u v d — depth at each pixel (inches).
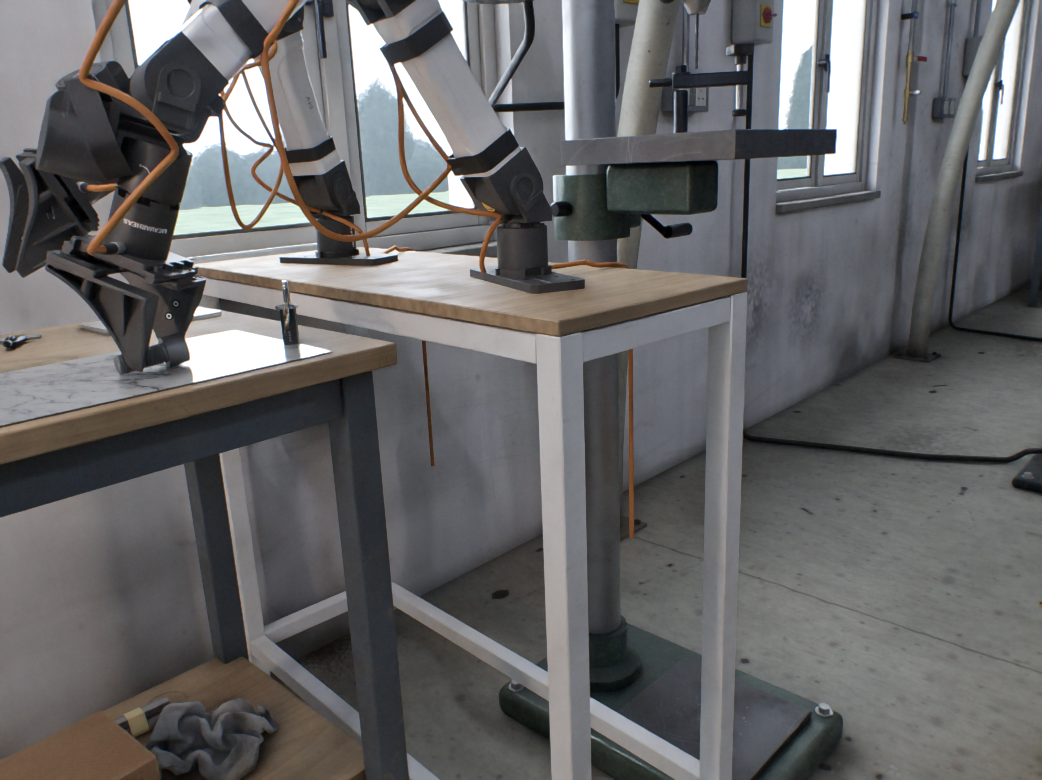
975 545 81.85
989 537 83.38
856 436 114.21
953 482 97.29
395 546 73.54
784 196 120.69
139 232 29.62
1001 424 116.53
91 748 37.37
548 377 31.06
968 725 56.60
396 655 38.91
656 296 34.31
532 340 31.38
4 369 33.12
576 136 50.08
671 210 46.66
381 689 38.54
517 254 38.69
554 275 38.99
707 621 42.75
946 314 179.59
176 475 57.69
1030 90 200.99
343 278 44.27
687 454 108.24
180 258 31.86
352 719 51.69
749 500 94.72
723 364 38.71
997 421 117.85
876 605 71.90
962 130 140.70
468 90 35.52
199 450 30.37
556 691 34.75
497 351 33.04
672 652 62.65
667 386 102.19
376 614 37.61
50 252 29.08
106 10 51.64
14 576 51.06
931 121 154.95
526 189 37.47
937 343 165.55
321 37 61.19
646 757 48.48
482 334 33.51
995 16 133.88
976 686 60.62
